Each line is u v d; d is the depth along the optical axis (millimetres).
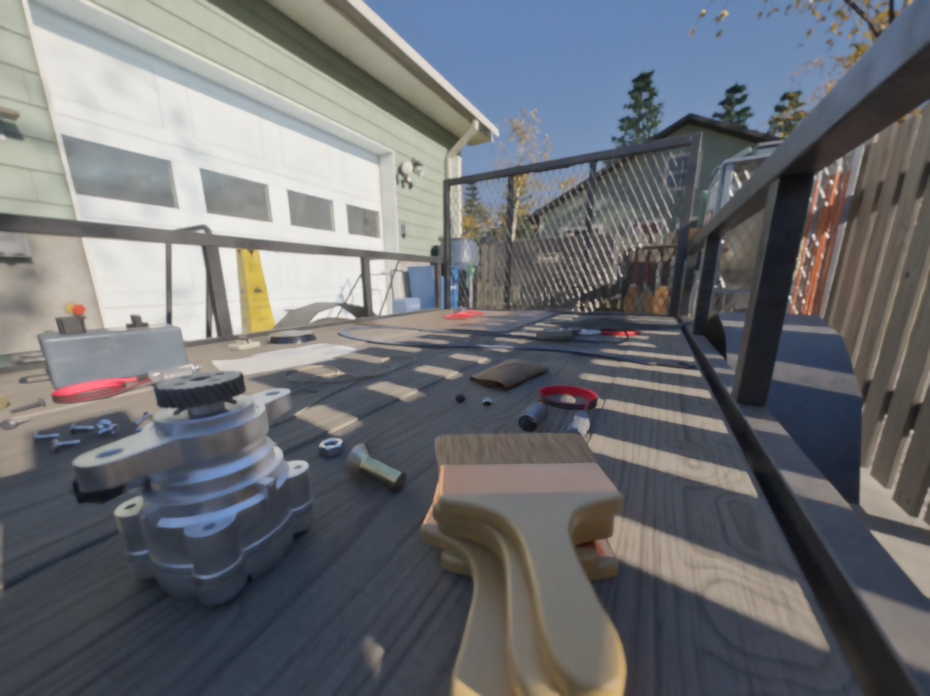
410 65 3428
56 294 1825
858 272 1304
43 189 1752
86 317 1931
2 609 181
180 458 174
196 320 2569
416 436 378
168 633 168
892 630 152
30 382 605
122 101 2105
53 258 1803
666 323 1277
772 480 287
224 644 161
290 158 3073
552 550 147
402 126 4021
